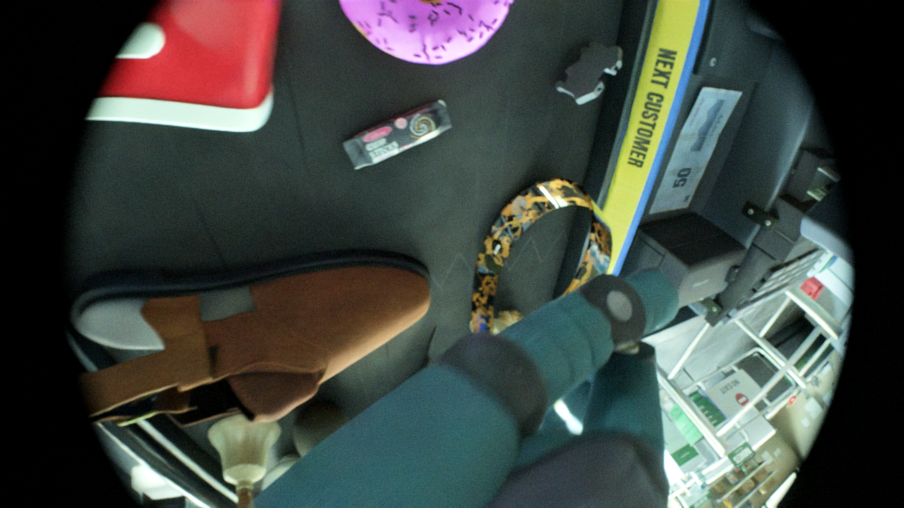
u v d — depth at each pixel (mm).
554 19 229
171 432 326
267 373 209
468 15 181
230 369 201
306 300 244
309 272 265
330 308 245
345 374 383
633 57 246
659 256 380
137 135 181
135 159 188
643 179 300
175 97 116
